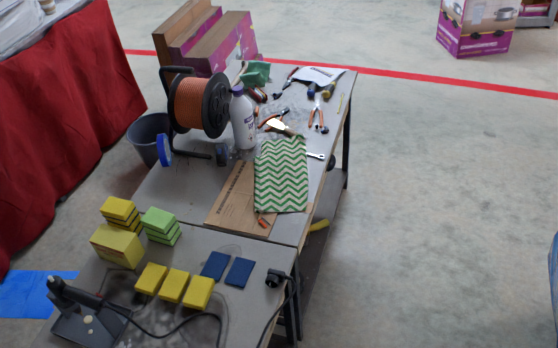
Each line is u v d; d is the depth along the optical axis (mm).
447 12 3204
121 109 2814
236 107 1440
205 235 1294
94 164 2635
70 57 2278
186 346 1040
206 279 1153
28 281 2073
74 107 2338
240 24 2610
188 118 1477
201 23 2501
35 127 2151
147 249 1273
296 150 1516
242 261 1207
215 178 1468
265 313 1091
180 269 1211
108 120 2684
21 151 2051
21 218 2101
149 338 1062
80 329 1088
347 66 3270
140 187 1469
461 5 2982
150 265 1200
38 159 2207
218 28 2560
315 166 1466
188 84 1470
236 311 1102
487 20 3039
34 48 2066
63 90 2218
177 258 1240
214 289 1155
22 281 2076
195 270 1205
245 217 1324
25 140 2075
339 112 1672
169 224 1230
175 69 1387
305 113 1686
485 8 2966
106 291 1174
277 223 1303
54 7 2183
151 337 1064
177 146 1611
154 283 1155
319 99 1746
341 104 1709
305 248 1928
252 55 2828
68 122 2307
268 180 1417
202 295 1117
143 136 2608
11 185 1983
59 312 1133
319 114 1655
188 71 1374
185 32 2426
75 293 961
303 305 1724
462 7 2975
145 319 1103
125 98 2844
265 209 1327
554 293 1399
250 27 2751
